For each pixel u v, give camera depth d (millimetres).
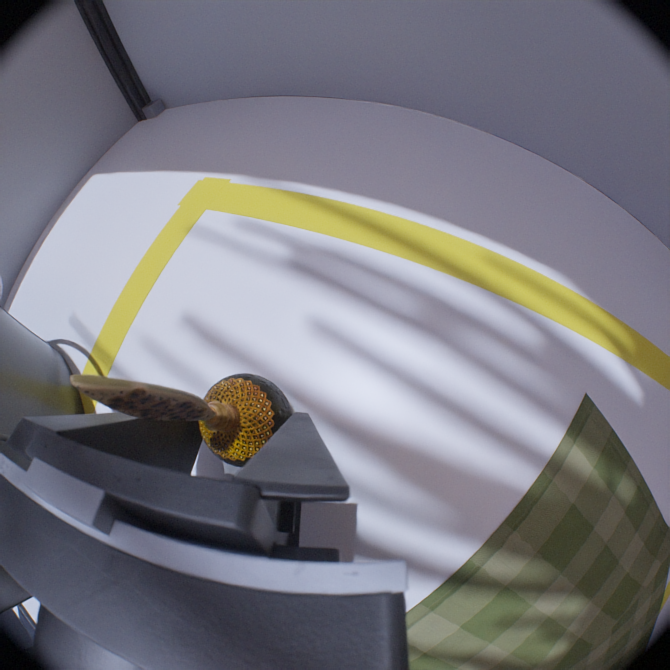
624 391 126
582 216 177
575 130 153
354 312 161
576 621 69
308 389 149
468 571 106
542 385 137
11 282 220
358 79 221
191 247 189
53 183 232
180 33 171
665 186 113
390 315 159
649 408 117
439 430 136
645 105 67
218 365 157
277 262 177
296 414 125
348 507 127
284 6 140
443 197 187
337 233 180
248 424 108
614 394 127
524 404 135
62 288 198
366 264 171
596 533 97
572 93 120
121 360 164
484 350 148
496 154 206
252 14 151
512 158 204
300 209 190
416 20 130
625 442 115
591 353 139
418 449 134
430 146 210
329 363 153
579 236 170
